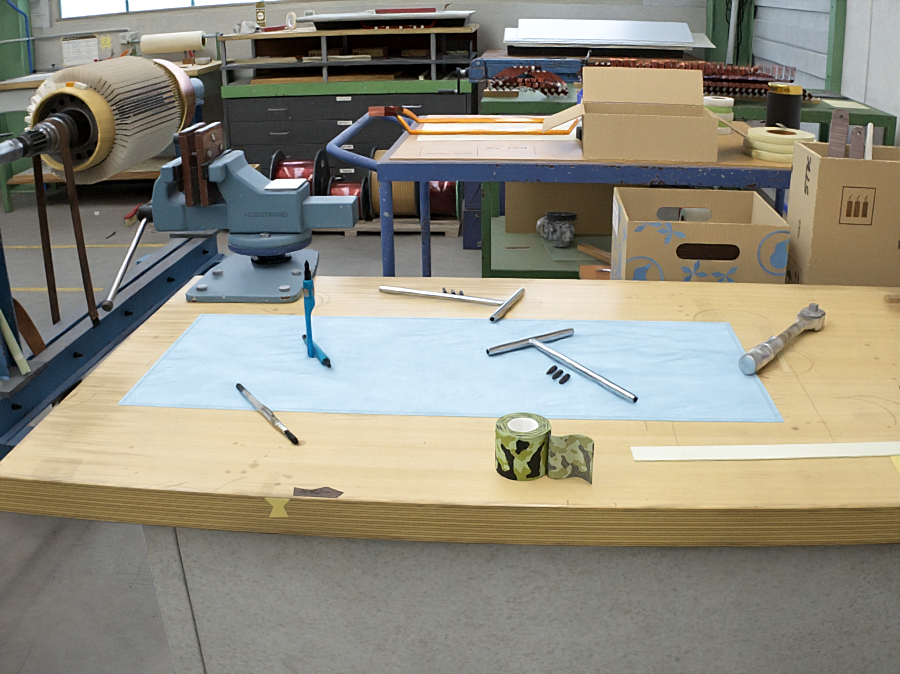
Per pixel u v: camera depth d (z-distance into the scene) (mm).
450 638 972
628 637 955
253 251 1487
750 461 912
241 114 5422
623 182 2049
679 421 1001
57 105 2658
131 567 2100
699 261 1532
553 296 1399
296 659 1004
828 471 886
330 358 1179
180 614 988
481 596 946
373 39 5837
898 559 894
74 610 1932
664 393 1068
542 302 1373
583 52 5240
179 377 1125
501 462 891
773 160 2080
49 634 1846
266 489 875
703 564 911
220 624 993
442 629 968
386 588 951
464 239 4589
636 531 849
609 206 3791
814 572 906
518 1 5784
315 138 5449
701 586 922
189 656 1013
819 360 1153
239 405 1049
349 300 1392
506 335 1247
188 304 1386
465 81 5241
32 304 3932
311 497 863
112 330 2921
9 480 888
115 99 2664
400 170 2078
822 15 4161
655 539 851
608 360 1162
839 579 908
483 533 862
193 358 1182
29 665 1746
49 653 1787
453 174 2073
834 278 1521
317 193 4883
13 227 5320
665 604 934
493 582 938
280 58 5377
